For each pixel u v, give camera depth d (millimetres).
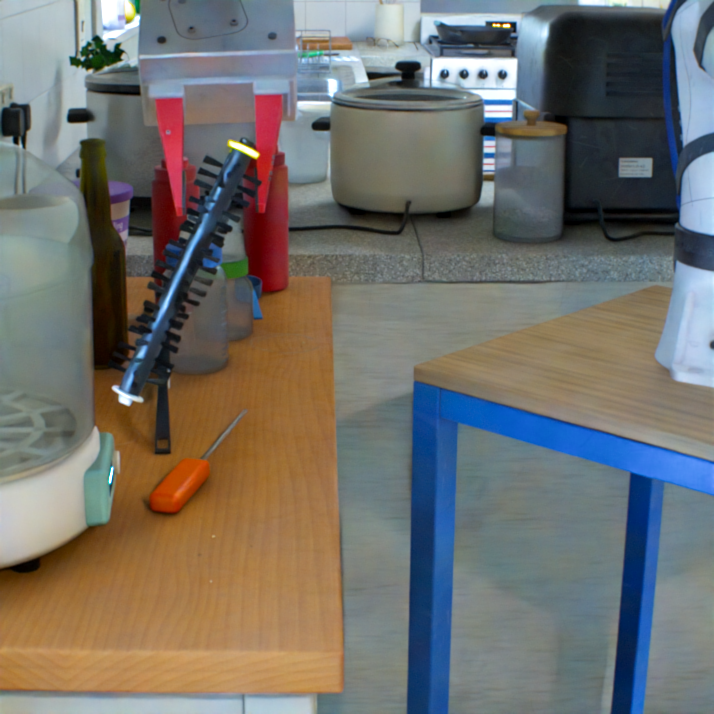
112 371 1469
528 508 2087
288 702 940
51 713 944
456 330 2008
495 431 1392
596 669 2167
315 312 1693
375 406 2036
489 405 1390
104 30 3331
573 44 2051
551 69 2078
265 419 1332
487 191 2397
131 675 909
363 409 2037
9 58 2189
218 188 871
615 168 2102
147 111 959
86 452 1042
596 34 2049
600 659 2162
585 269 1955
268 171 895
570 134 2083
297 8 5362
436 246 1991
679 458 1256
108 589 989
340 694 2167
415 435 1461
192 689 913
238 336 1595
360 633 2138
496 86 4870
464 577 2116
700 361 1409
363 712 2177
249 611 961
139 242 2008
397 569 2109
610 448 1304
